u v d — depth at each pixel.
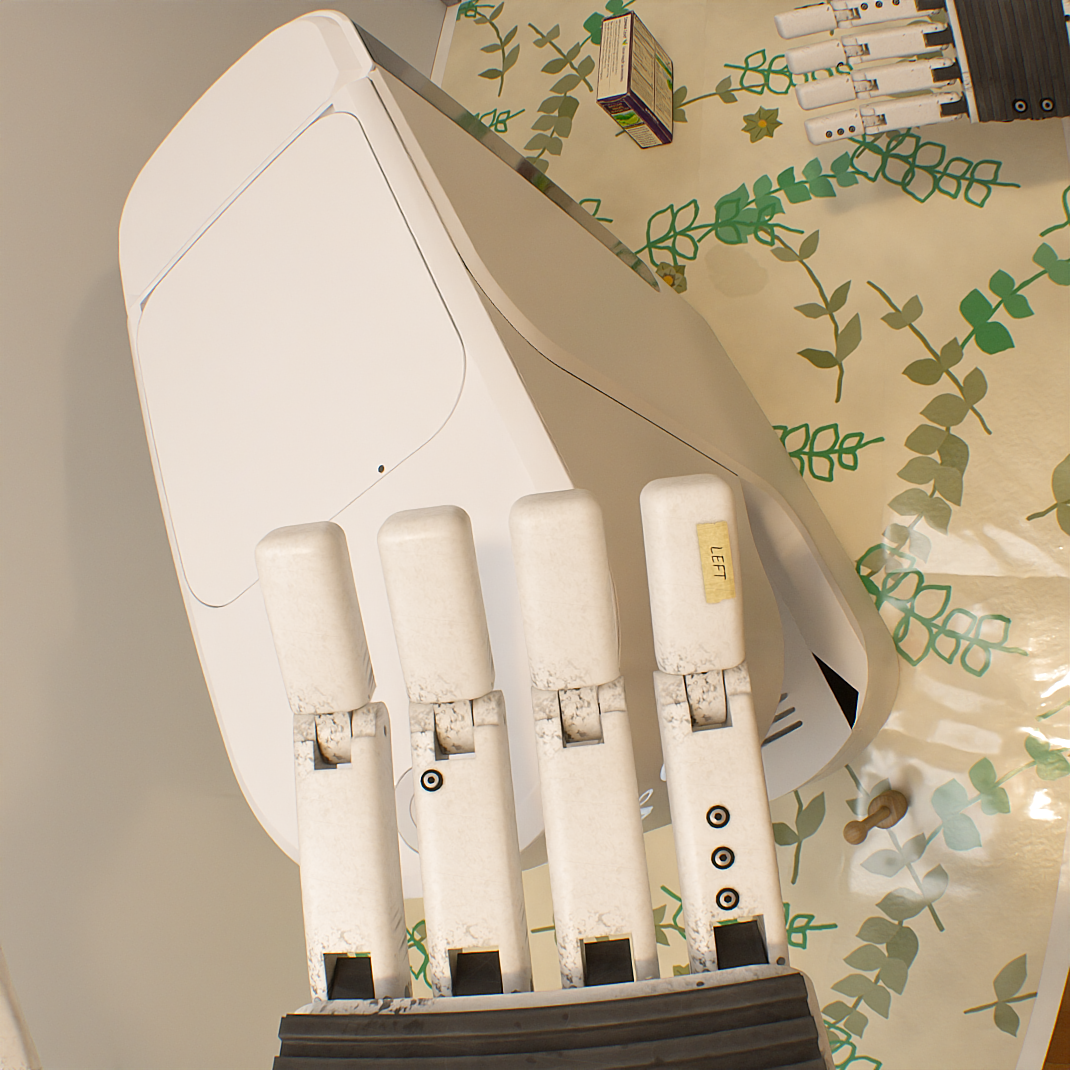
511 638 0.213
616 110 0.598
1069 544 0.470
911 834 0.494
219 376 0.284
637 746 0.222
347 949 0.129
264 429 0.268
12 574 0.475
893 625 0.519
